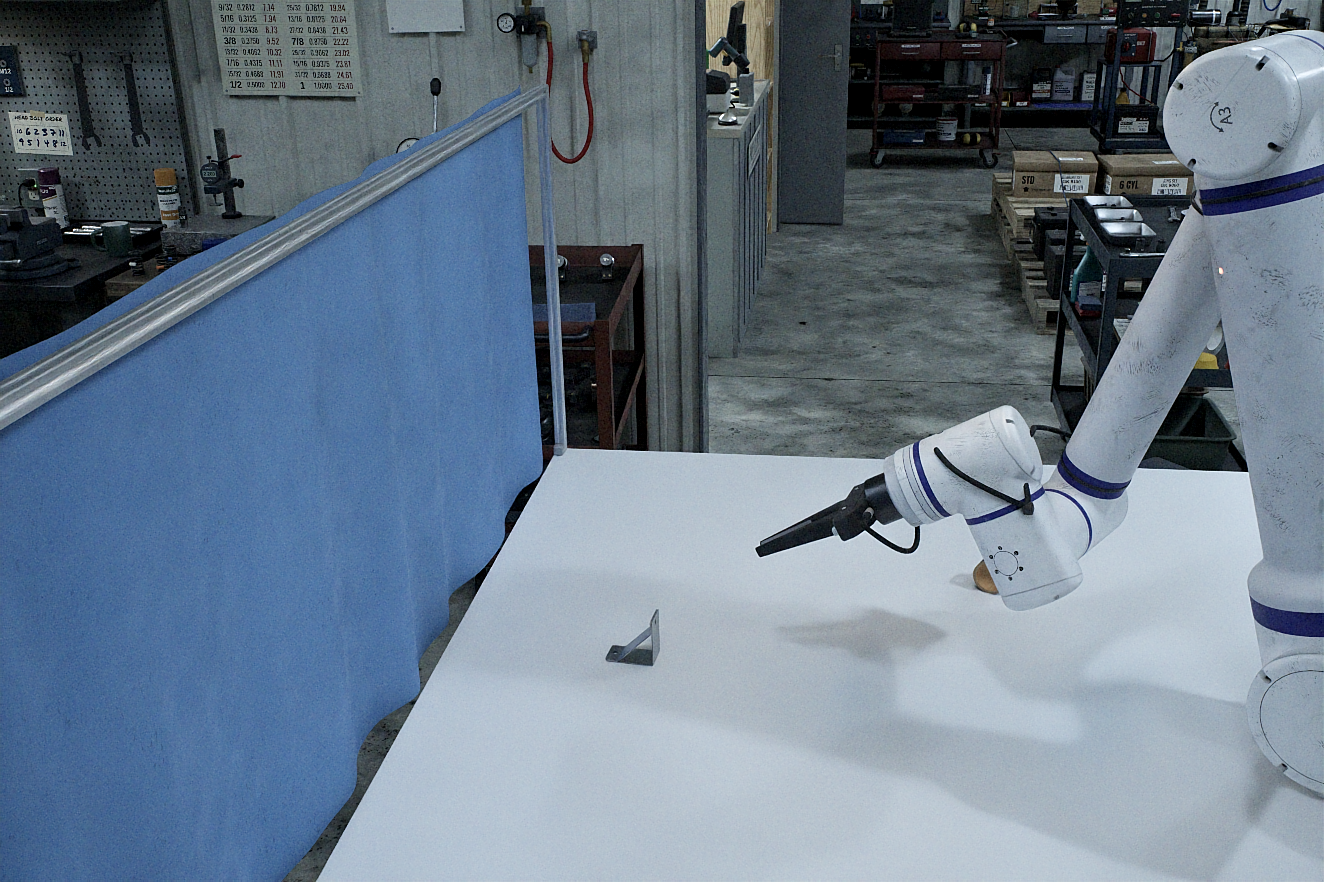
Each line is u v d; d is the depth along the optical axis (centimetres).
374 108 413.7
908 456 159.6
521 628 191.9
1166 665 179.6
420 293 176.1
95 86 418.5
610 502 232.2
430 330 183.8
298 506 139.8
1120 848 145.2
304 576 142.2
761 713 170.6
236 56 411.6
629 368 419.9
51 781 97.7
